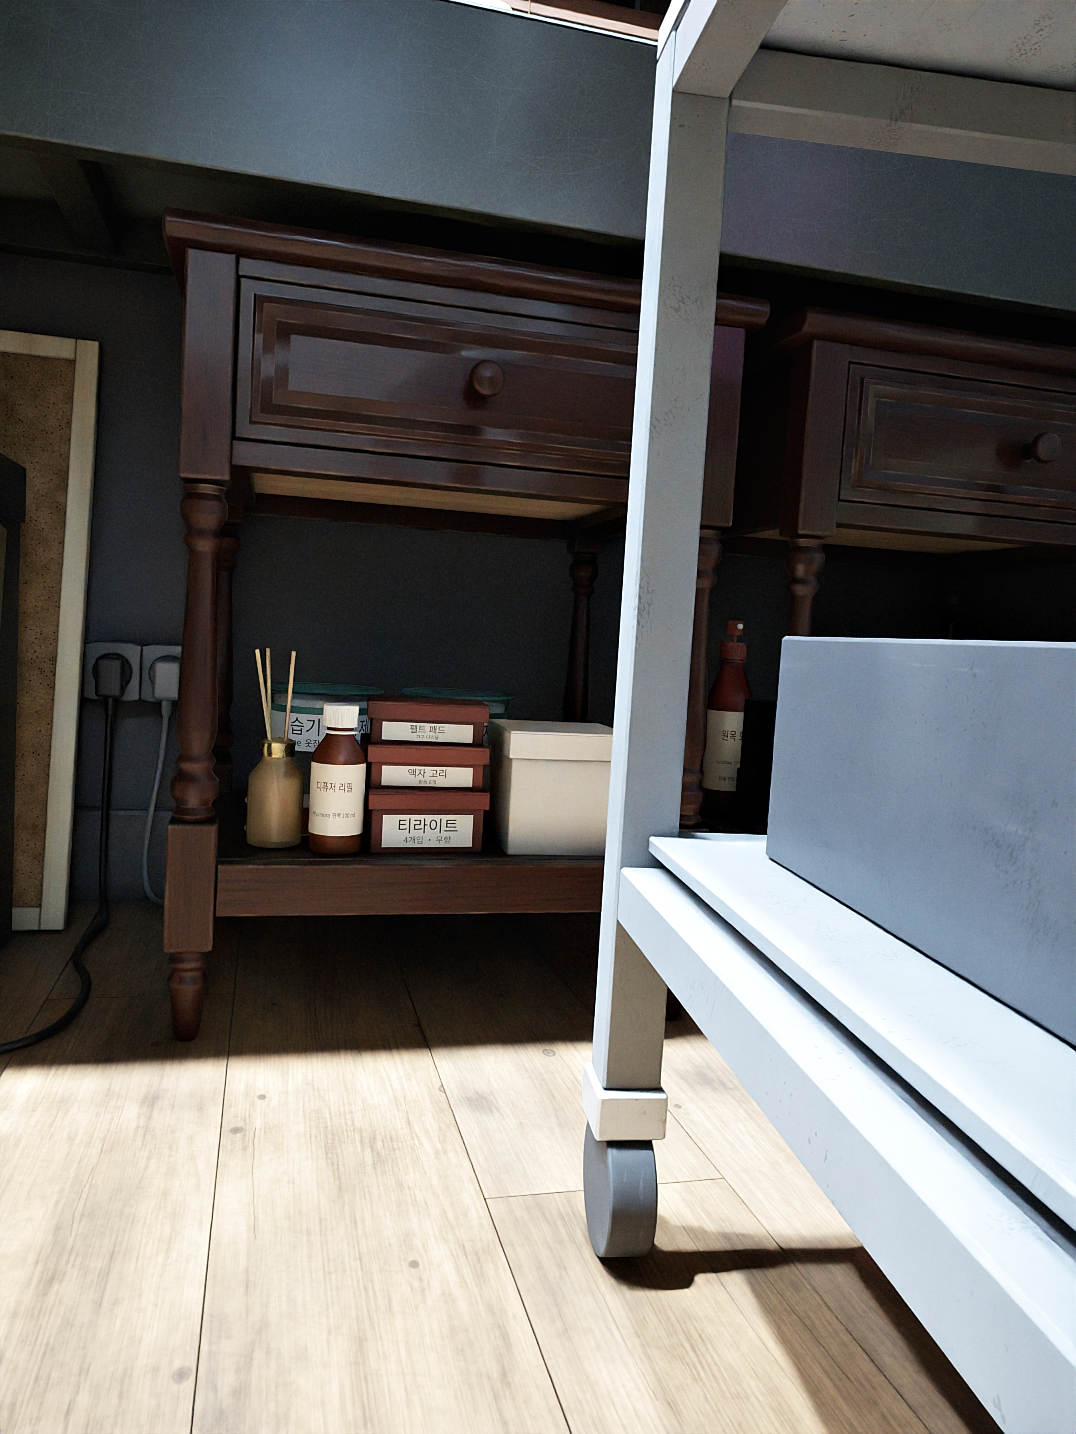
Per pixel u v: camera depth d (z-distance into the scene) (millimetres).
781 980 338
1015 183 808
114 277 1060
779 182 759
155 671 1047
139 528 1087
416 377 735
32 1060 701
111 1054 717
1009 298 816
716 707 1081
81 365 1038
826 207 770
